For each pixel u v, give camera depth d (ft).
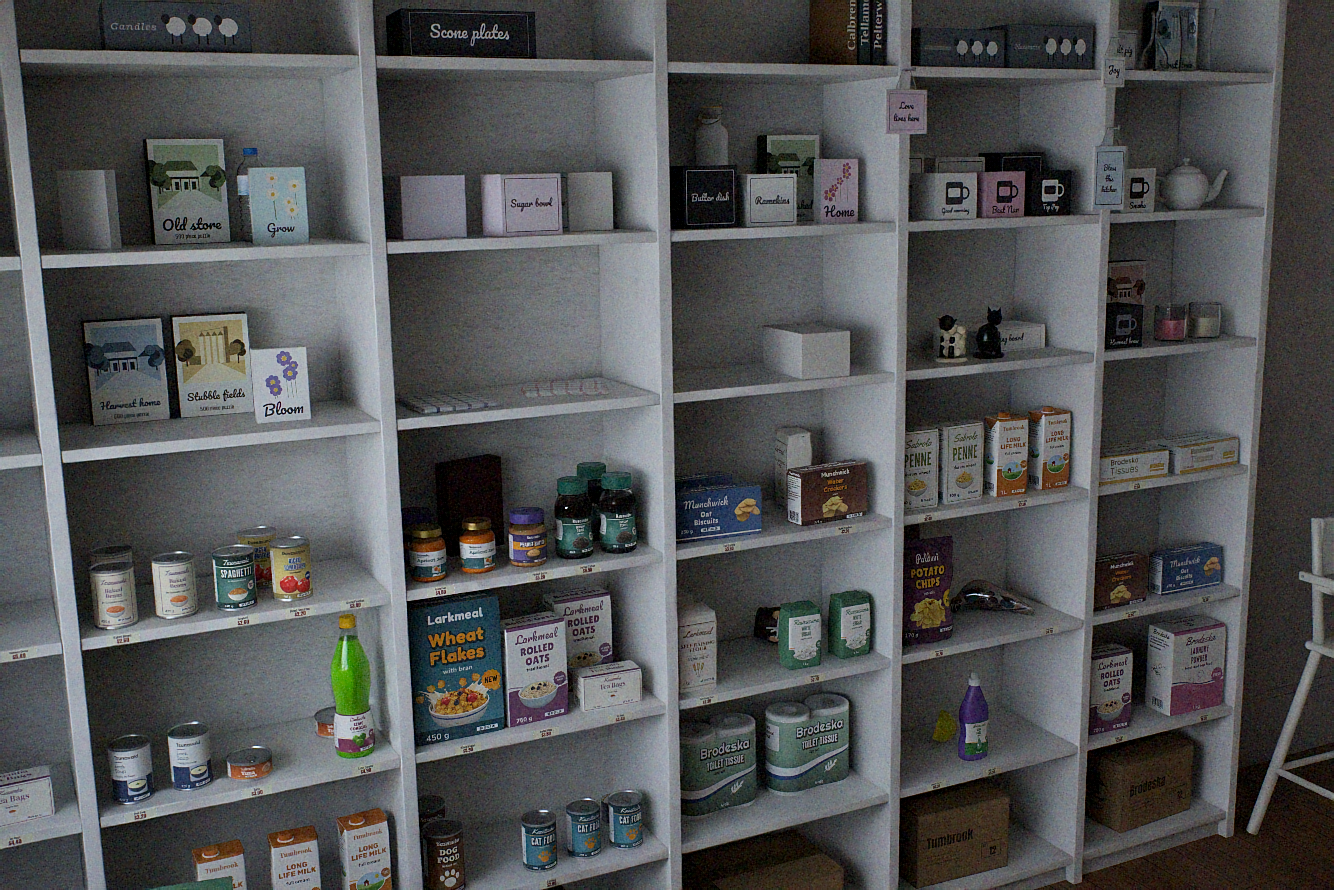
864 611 10.815
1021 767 11.615
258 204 8.482
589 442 10.467
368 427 8.680
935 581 11.046
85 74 8.414
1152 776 12.542
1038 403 11.872
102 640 8.187
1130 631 13.311
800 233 9.822
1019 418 11.139
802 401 11.243
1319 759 12.976
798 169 10.636
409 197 8.792
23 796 8.270
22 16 8.348
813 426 11.330
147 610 8.657
